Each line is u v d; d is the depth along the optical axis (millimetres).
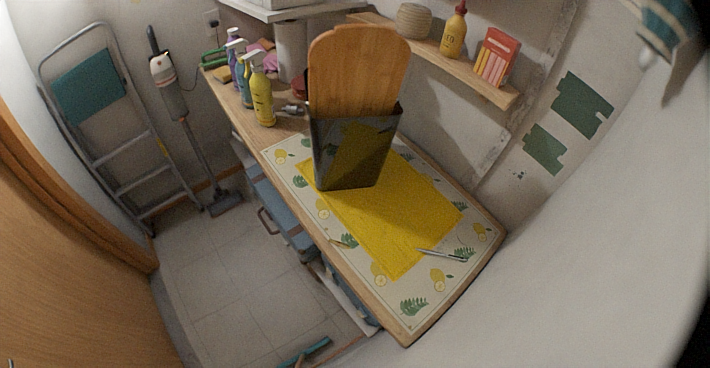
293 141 684
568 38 232
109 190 947
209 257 1272
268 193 1018
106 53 637
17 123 331
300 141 685
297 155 653
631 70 146
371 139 455
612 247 97
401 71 382
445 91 533
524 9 275
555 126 330
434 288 439
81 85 624
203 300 1110
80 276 552
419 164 644
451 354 217
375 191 586
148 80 889
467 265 466
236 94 829
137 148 1059
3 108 254
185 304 1080
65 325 335
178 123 1146
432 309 411
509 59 307
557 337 91
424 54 427
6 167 309
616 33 144
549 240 245
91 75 637
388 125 430
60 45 466
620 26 131
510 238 464
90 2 476
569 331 84
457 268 463
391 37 322
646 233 60
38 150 444
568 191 294
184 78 1009
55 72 525
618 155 160
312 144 461
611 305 61
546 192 395
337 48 333
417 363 266
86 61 590
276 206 981
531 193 432
